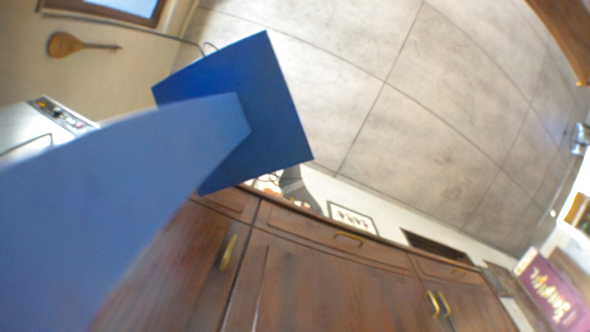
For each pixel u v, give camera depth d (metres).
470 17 1.969
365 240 0.802
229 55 0.458
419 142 2.656
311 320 0.401
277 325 0.361
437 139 2.632
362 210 2.335
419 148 2.685
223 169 0.562
